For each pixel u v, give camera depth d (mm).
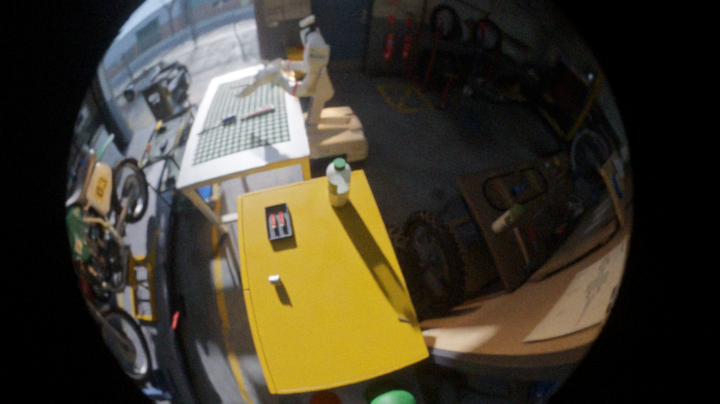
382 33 2529
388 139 2416
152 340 880
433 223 1144
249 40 4555
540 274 608
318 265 618
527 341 254
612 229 237
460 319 856
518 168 1197
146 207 1415
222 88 1619
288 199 726
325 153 1873
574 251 466
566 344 128
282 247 638
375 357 481
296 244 647
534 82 2906
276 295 559
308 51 1034
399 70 3198
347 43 2755
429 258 1339
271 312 531
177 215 1728
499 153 2521
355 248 653
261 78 1168
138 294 1062
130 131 2293
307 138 1818
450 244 1030
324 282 593
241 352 1195
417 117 2702
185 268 1479
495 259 879
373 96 2887
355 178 789
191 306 1312
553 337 185
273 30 2098
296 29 2193
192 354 1073
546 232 938
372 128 2497
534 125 3254
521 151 2642
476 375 978
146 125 2542
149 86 1420
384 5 2100
